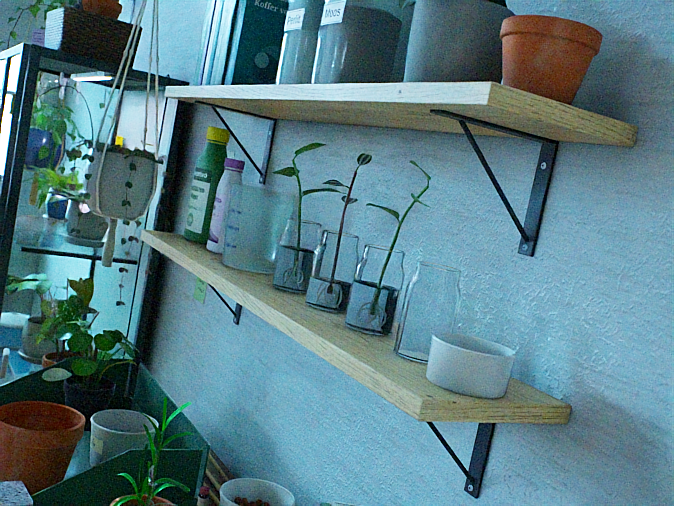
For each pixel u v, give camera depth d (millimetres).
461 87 737
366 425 1174
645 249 776
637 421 761
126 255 1967
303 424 1344
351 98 919
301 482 1326
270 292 1163
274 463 1421
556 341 864
